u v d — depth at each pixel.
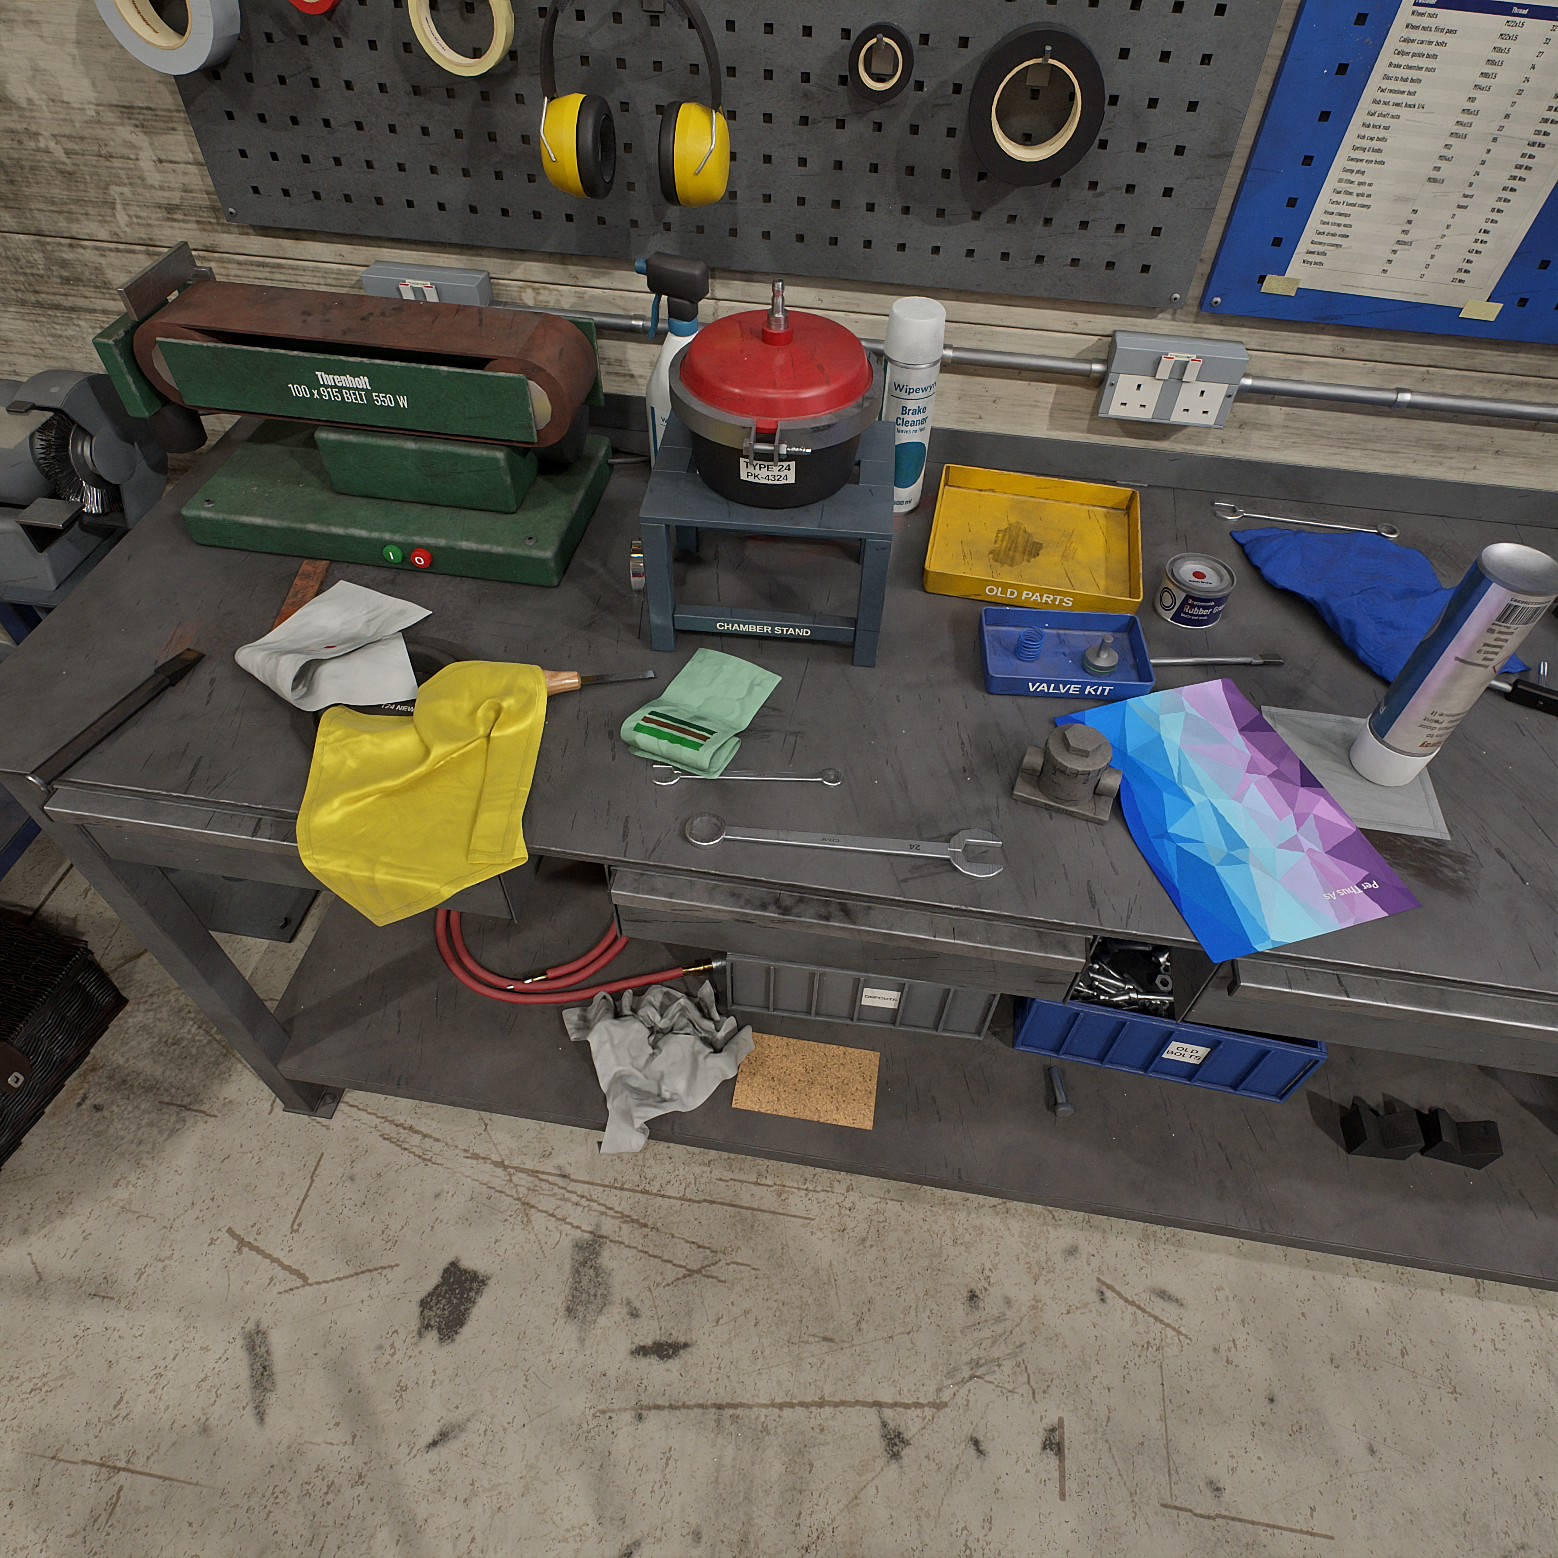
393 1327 1.454
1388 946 0.855
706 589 1.143
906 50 0.952
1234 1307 1.496
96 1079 1.685
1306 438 1.229
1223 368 1.134
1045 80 0.976
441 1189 1.581
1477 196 0.993
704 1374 1.424
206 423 1.470
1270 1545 1.312
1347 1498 1.347
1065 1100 1.491
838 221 1.103
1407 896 0.887
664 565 0.986
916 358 1.091
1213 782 0.968
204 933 1.305
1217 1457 1.373
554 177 0.986
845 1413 1.397
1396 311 1.083
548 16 0.905
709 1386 1.415
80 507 1.208
